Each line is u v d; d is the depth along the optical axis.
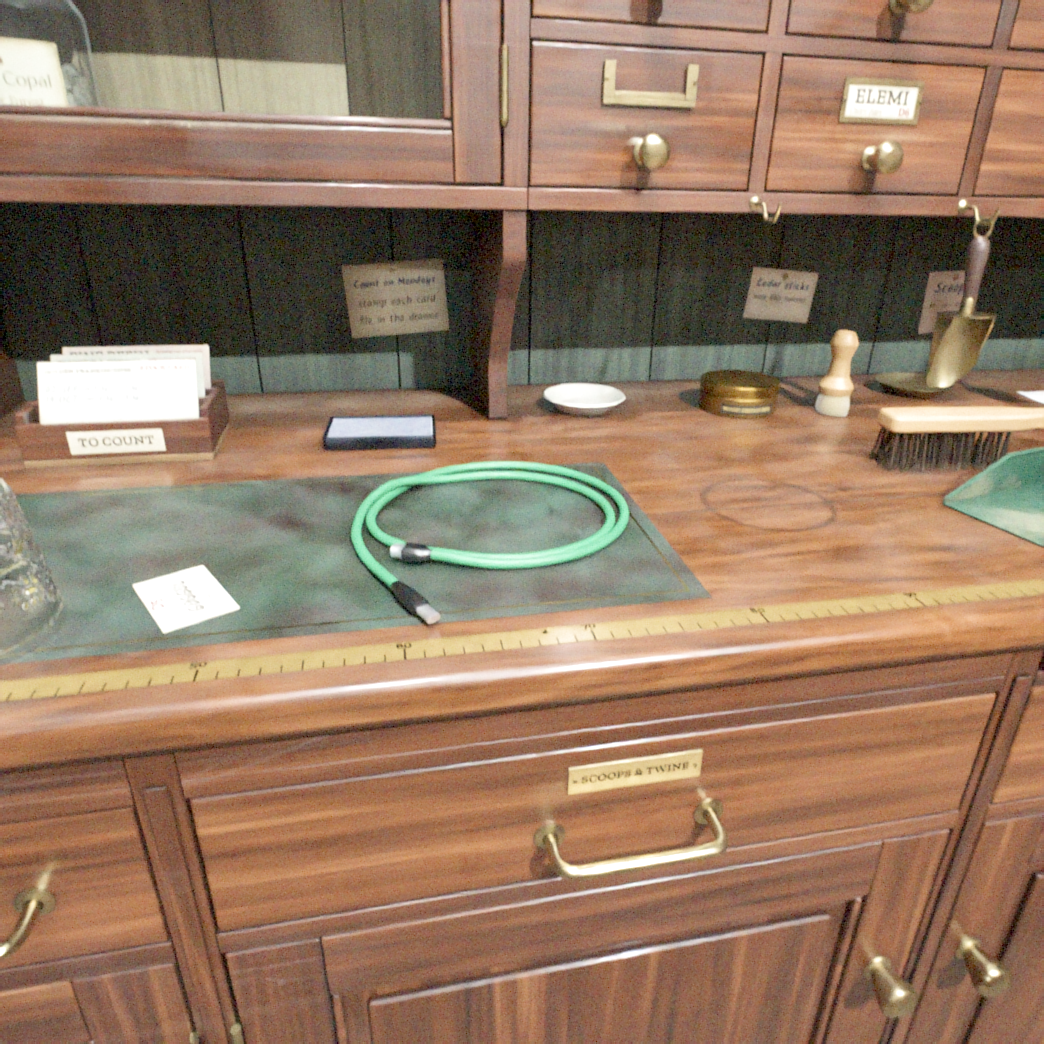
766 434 0.728
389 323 0.815
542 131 0.570
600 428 0.733
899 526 0.541
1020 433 0.750
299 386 0.823
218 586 0.438
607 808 0.462
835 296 0.912
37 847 0.387
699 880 0.508
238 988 0.459
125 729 0.340
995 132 0.645
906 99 0.617
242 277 0.767
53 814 0.381
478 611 0.423
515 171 0.578
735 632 0.410
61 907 0.406
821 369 0.948
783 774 0.482
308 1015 0.482
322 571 0.460
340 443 0.655
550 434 0.713
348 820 0.423
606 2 0.544
